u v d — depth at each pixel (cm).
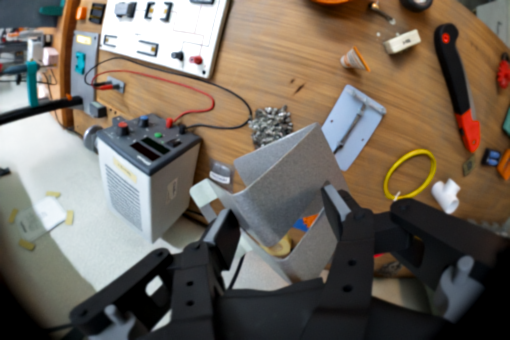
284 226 8.4
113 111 43.2
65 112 53.4
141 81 39.2
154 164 24.3
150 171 22.9
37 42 42.7
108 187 28.6
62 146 49.4
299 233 34.7
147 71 38.0
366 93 25.9
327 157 12.4
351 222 5.8
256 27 29.2
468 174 19.8
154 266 5.7
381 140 26.3
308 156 11.2
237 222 11.2
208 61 31.3
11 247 11.4
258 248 10.3
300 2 26.2
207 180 15.0
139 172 23.5
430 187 23.8
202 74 32.1
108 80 42.6
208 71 31.7
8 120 23.6
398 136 25.1
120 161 24.7
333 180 12.0
